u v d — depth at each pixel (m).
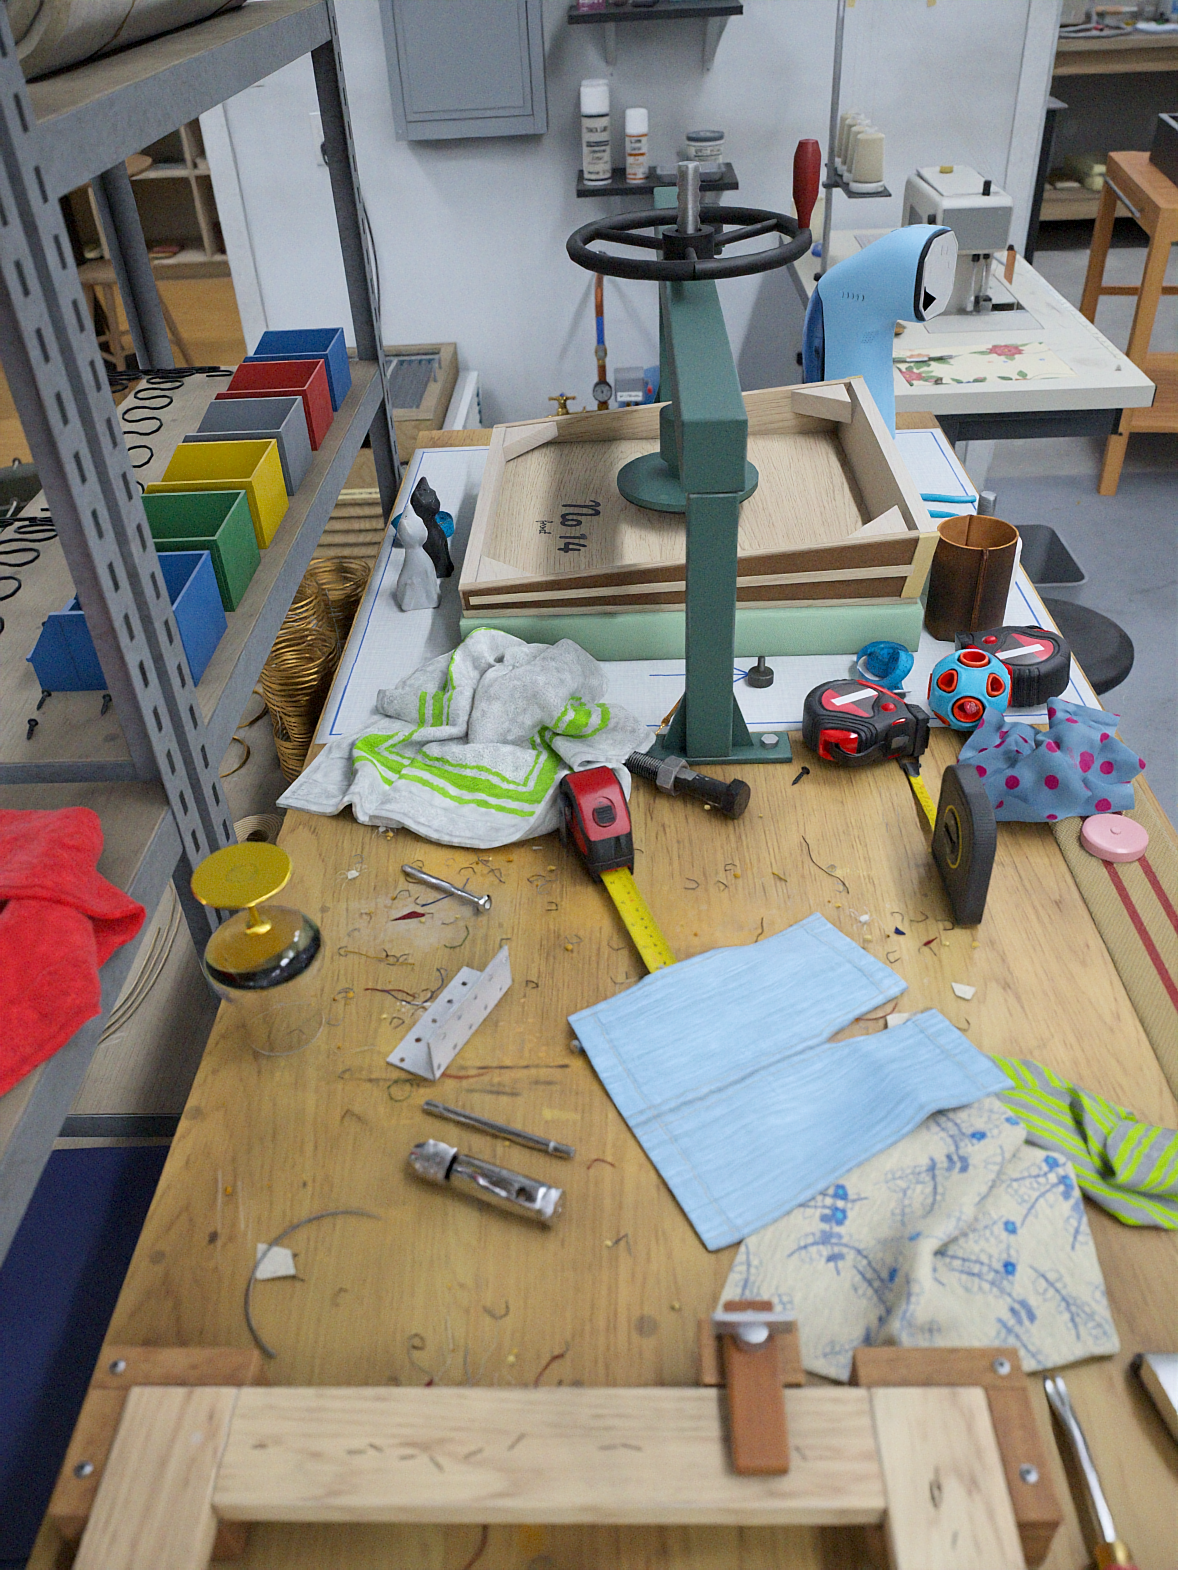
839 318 1.574
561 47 2.868
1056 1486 0.600
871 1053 0.809
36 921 0.747
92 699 1.027
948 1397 0.579
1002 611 1.227
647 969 0.899
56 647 1.014
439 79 2.823
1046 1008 0.849
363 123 2.977
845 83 2.898
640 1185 0.752
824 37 2.842
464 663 1.172
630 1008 0.854
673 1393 0.588
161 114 0.914
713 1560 0.582
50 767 0.958
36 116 0.741
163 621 0.891
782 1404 0.568
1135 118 5.892
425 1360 0.669
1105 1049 0.817
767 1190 0.736
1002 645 1.146
